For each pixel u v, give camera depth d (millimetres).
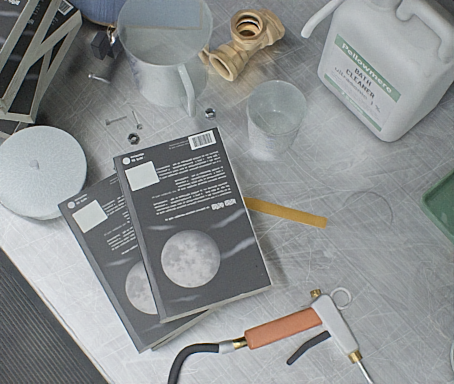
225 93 1002
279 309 909
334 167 969
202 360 889
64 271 923
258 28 975
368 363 888
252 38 944
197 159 857
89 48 1024
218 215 836
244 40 943
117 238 854
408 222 945
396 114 889
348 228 942
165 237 826
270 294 915
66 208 864
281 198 955
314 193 957
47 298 913
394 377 883
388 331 901
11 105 937
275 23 989
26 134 934
